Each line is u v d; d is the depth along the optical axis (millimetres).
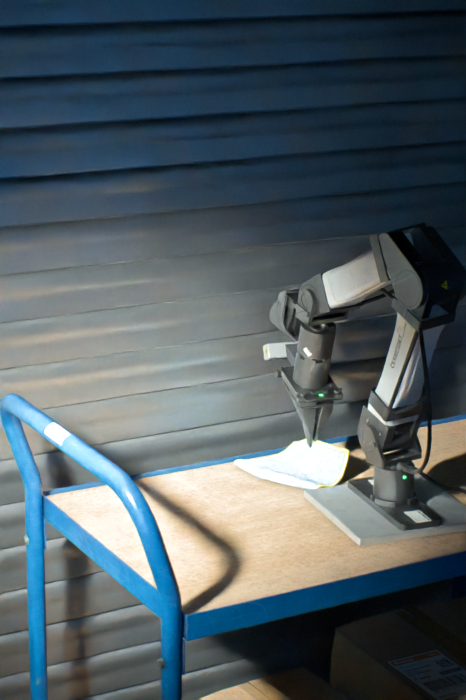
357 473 2663
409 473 2456
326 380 2615
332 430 2929
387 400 2424
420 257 2325
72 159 2547
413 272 2303
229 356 2782
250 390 2820
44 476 2665
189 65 2606
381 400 2421
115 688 2837
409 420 2447
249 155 2702
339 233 2830
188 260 2696
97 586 2766
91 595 2767
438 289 2311
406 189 2884
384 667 2695
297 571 2282
